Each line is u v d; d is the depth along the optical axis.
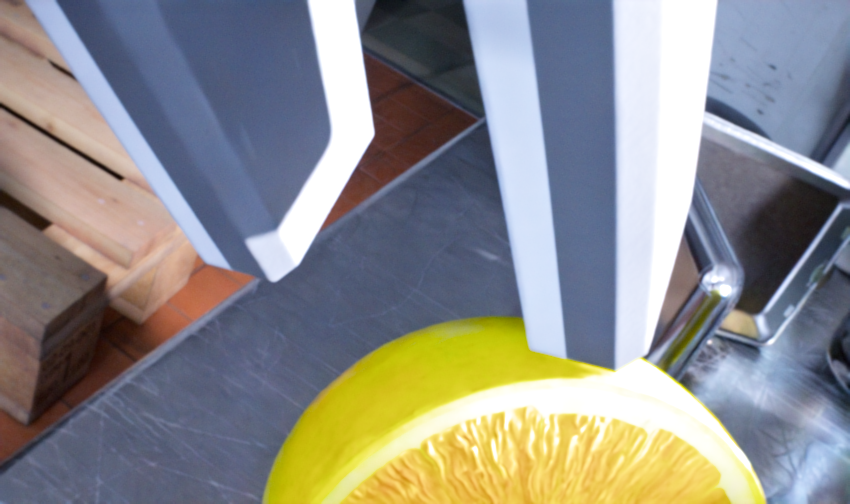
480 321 0.141
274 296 0.243
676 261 0.206
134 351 1.464
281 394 0.214
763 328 0.337
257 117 0.068
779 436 0.292
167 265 1.487
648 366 0.134
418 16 3.482
